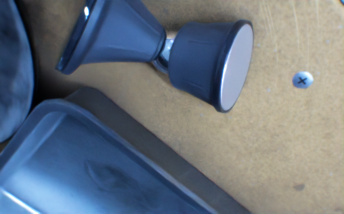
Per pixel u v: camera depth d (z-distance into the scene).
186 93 0.218
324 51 0.179
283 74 0.193
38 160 0.296
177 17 0.189
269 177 0.242
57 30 0.215
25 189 0.330
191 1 0.182
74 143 0.270
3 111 0.263
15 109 0.253
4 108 0.262
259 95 0.205
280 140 0.220
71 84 0.239
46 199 0.330
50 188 0.317
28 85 0.234
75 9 0.203
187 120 0.231
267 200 0.257
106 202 0.307
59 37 0.218
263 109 0.210
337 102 0.194
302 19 0.172
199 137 0.237
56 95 0.249
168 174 0.212
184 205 0.280
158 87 0.221
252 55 0.191
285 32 0.178
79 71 0.230
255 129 0.220
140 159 0.206
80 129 0.258
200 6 0.182
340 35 0.172
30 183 0.321
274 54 0.187
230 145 0.234
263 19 0.177
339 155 0.215
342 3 0.166
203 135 0.235
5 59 0.238
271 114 0.211
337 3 0.164
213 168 0.252
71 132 0.263
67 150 0.277
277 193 0.250
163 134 0.244
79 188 0.305
